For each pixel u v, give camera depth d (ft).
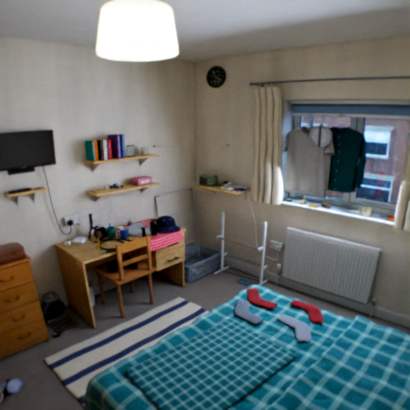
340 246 9.071
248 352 5.263
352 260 8.902
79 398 6.051
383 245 8.412
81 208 9.431
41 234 8.645
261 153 9.873
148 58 4.602
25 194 8.078
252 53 9.700
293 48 8.748
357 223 8.806
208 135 11.819
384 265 8.503
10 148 7.311
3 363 6.923
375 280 8.773
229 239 12.355
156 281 11.410
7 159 7.318
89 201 9.583
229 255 12.556
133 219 10.984
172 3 5.411
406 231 7.434
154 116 10.650
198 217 13.236
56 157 8.501
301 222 10.063
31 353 7.359
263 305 6.725
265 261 11.415
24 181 7.984
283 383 4.531
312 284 10.024
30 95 7.556
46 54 7.557
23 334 7.258
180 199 12.444
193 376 4.707
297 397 4.131
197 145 12.316
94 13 5.747
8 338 6.979
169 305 9.814
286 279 10.906
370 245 8.674
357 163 8.654
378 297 8.804
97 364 7.126
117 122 9.669
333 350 5.094
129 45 4.471
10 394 6.032
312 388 4.344
